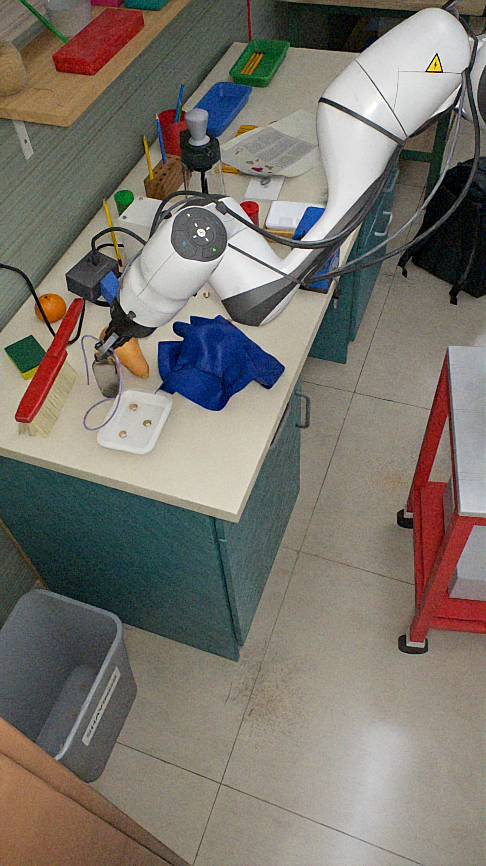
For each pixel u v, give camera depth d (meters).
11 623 1.352
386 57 0.746
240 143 1.611
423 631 1.485
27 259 1.344
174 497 1.033
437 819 1.402
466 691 1.554
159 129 1.463
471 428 1.175
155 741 1.530
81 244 1.442
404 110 0.762
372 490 1.904
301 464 1.975
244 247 0.854
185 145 1.325
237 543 1.234
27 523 1.386
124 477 1.059
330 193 0.820
